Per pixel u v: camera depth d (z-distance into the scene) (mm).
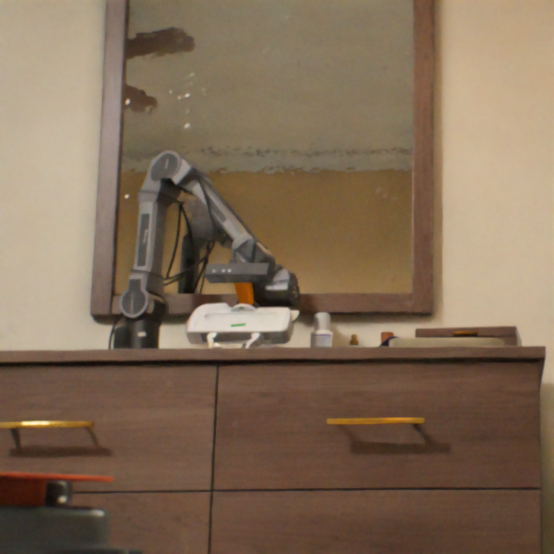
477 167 2984
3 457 2411
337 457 2392
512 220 2953
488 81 3030
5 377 2444
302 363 2433
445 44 3054
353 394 2417
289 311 2580
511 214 2956
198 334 2572
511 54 3043
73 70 3066
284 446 2399
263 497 2380
